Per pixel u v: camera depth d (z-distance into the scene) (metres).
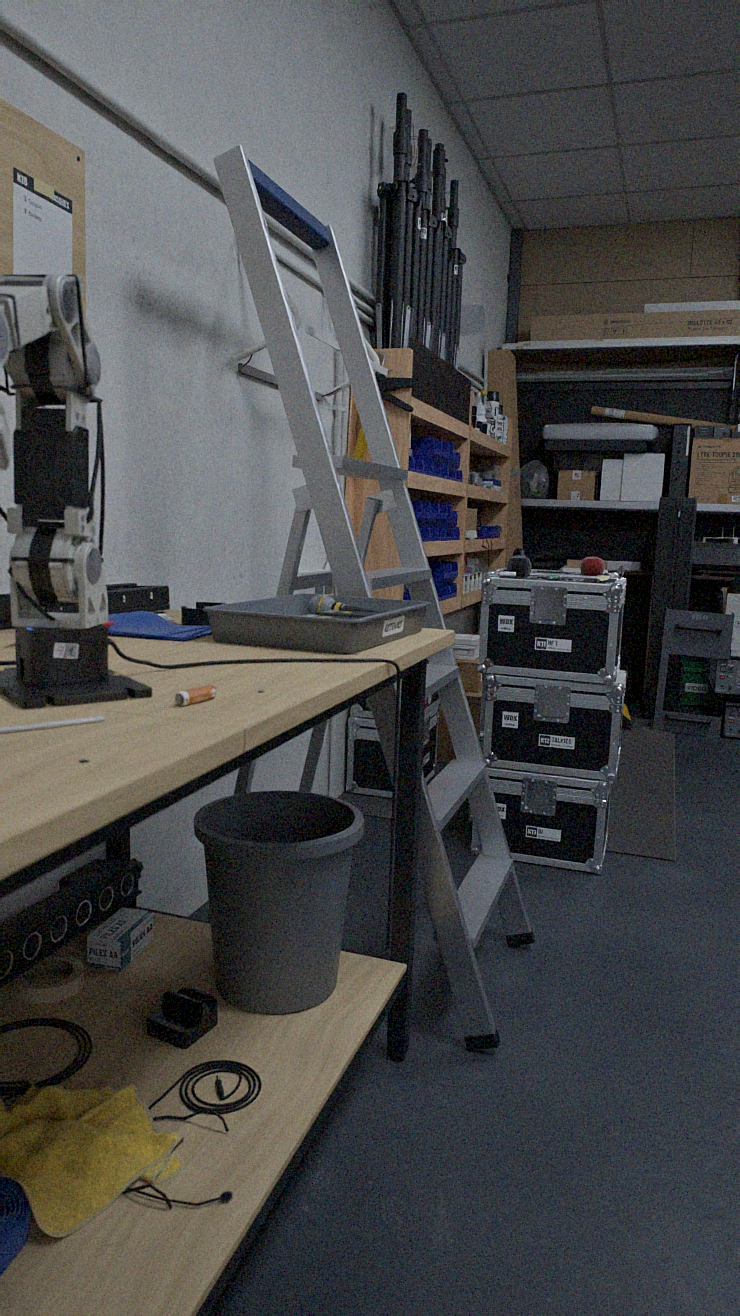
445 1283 1.134
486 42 3.185
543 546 5.378
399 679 1.178
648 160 4.163
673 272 5.007
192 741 0.721
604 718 2.429
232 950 1.380
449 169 3.837
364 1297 1.109
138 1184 1.024
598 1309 1.102
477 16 3.015
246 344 2.202
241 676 1.018
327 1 2.487
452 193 3.554
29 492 0.855
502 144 4.051
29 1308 0.856
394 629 1.348
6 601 1.363
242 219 1.572
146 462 1.830
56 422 0.845
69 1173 1.033
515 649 2.476
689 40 3.115
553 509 5.329
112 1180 1.019
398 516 2.005
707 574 4.775
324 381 2.699
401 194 2.843
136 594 1.544
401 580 1.778
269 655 1.178
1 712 0.798
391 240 2.919
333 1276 1.139
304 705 0.901
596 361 5.112
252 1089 1.200
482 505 4.804
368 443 2.005
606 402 5.147
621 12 2.961
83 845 0.638
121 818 0.681
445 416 3.355
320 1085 1.219
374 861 2.547
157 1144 1.074
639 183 4.449
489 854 2.041
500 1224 1.234
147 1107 1.140
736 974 1.961
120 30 1.627
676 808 3.123
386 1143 1.390
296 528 1.644
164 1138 1.076
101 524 0.922
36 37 1.385
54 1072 1.225
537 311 5.280
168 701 0.870
